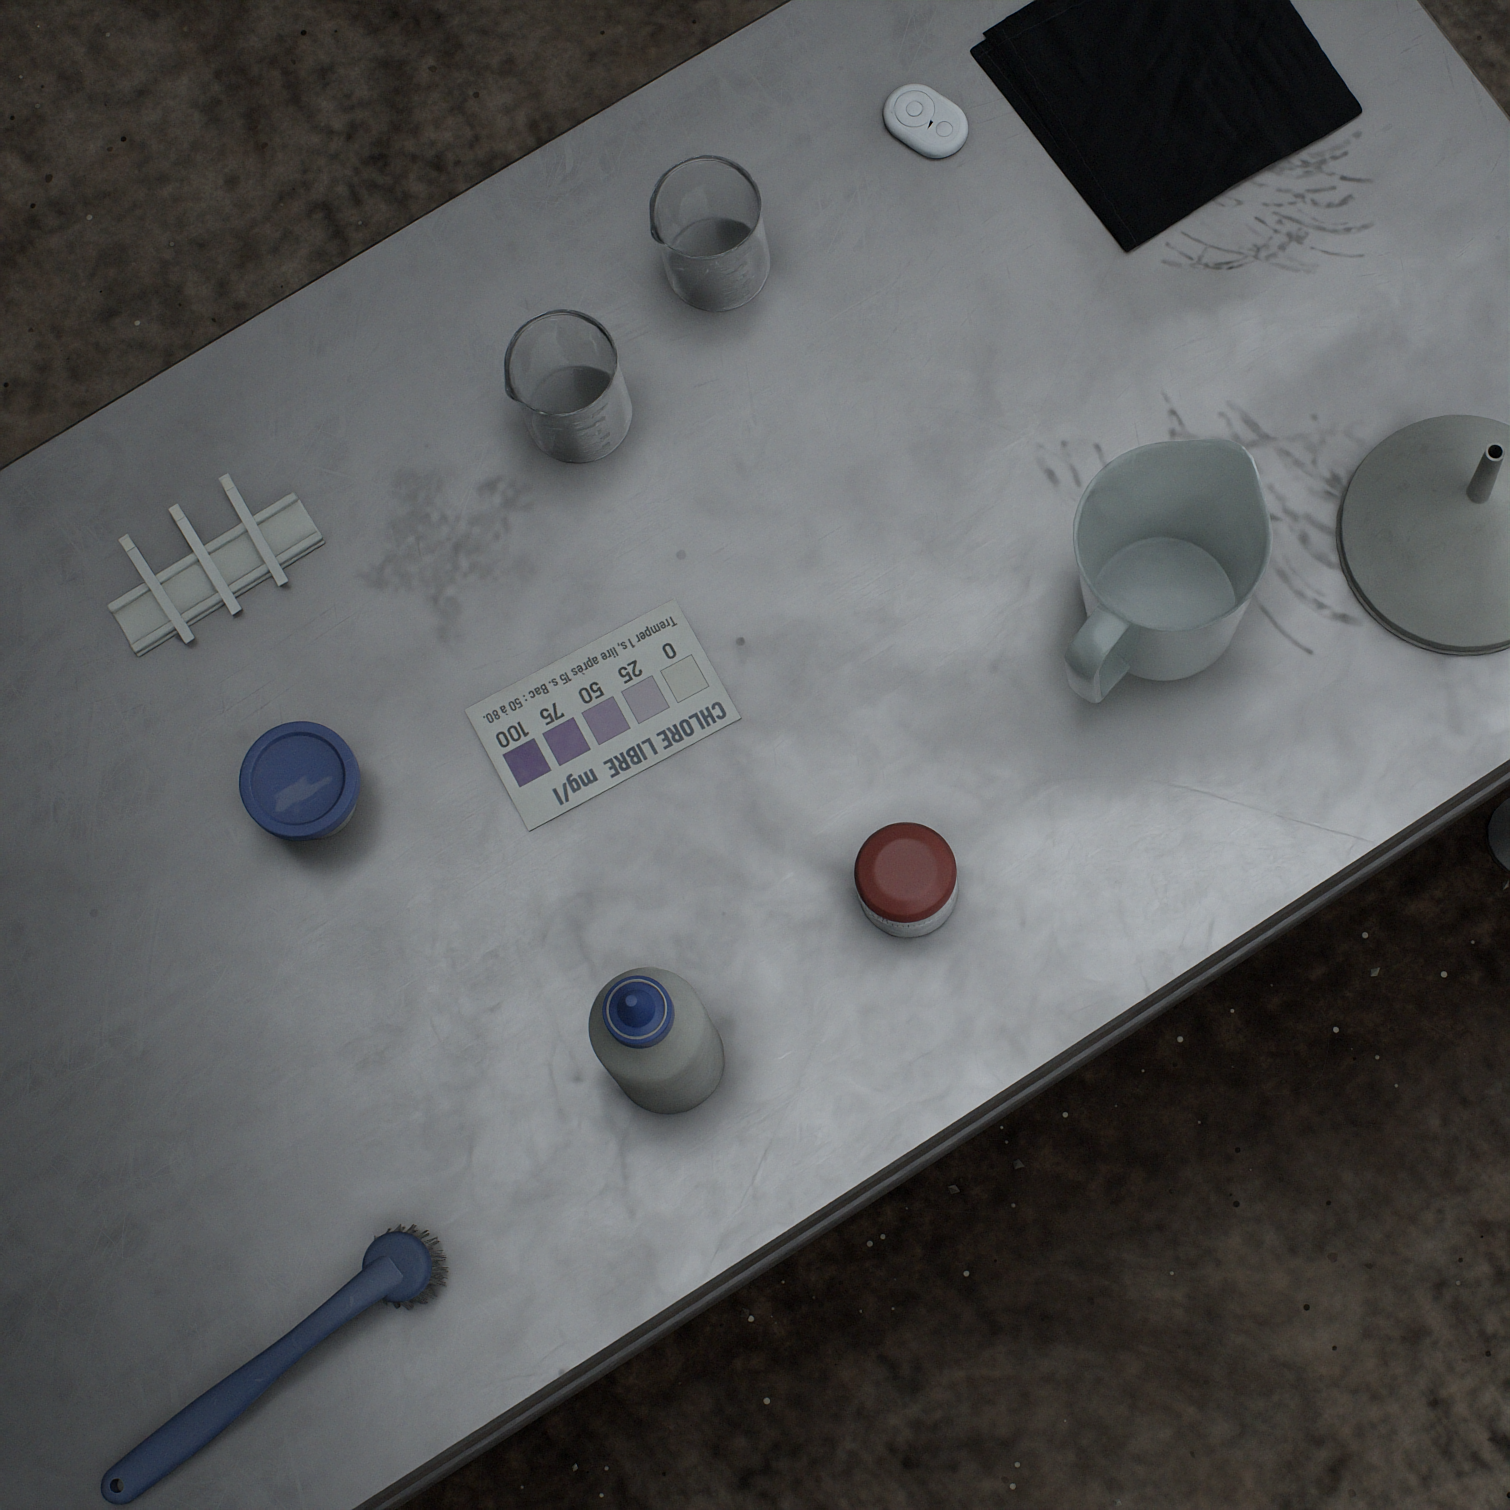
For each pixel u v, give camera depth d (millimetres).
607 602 2122
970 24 2238
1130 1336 2879
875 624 2119
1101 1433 2855
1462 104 2224
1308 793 2090
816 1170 2022
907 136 2202
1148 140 2209
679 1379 2865
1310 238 2196
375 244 2191
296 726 2034
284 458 2147
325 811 2022
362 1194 2015
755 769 2092
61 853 2073
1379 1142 2928
